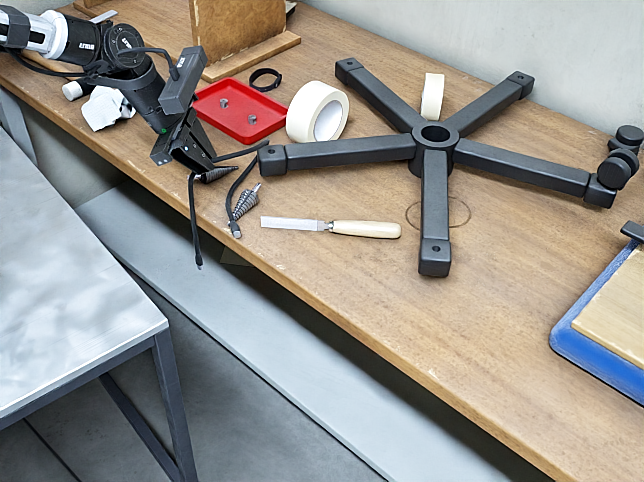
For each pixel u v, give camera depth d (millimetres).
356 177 1195
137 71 919
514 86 1308
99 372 931
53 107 1327
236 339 1614
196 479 1267
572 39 1287
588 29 1257
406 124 1210
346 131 1297
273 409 1712
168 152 967
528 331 954
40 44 826
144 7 1619
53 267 1027
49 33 827
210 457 1612
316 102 1166
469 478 1376
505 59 1406
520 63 1387
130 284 1007
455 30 1454
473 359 916
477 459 1407
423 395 1516
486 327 957
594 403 871
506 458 1410
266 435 1658
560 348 904
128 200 1969
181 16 1591
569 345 894
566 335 897
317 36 1573
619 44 1231
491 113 1263
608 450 823
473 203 1153
